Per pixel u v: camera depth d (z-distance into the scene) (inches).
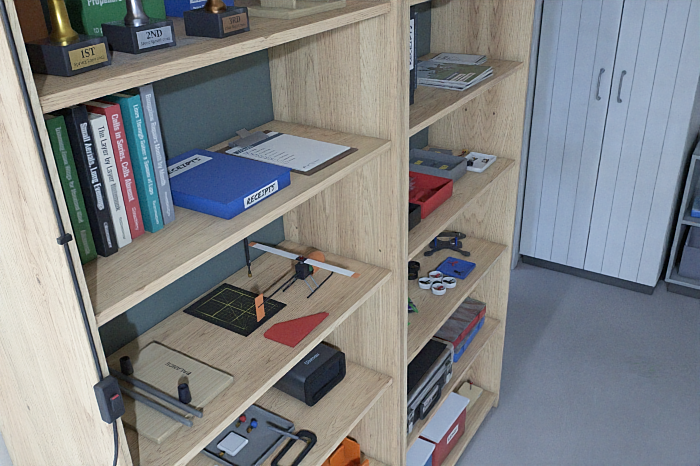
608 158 121.72
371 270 60.20
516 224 135.51
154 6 42.31
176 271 36.37
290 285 58.13
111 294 34.02
